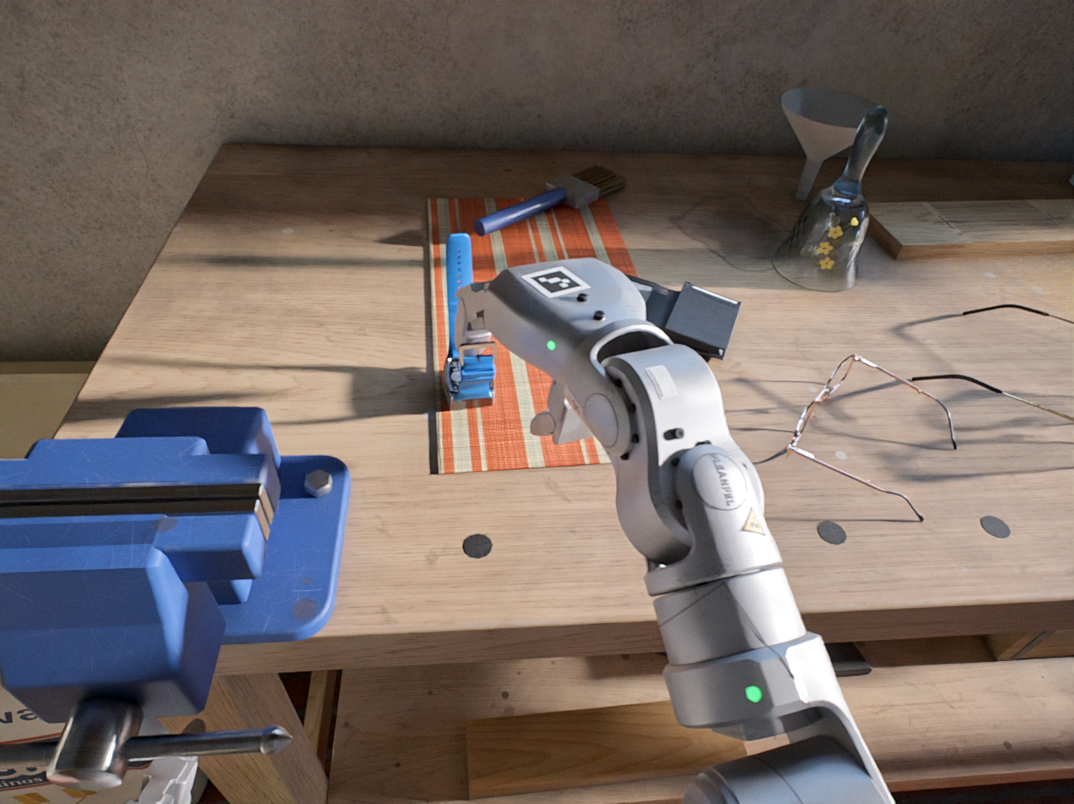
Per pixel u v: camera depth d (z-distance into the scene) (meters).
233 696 0.538
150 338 0.555
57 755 0.278
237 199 0.725
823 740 0.263
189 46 0.746
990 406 0.557
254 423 0.400
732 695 0.255
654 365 0.304
